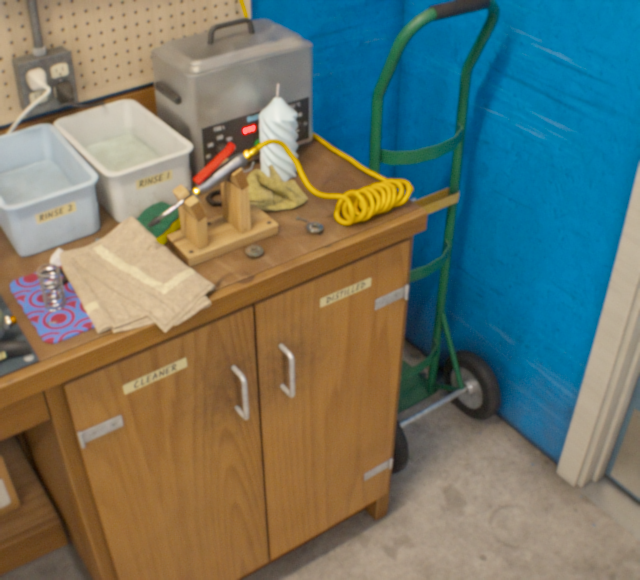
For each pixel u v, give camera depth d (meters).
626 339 1.759
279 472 1.592
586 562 1.863
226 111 1.479
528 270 1.959
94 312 1.200
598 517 1.971
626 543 1.903
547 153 1.778
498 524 1.964
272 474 1.581
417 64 2.038
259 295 1.303
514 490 2.050
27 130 1.484
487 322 2.159
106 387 1.218
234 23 1.487
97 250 1.310
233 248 1.348
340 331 1.487
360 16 1.939
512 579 1.833
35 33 1.439
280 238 1.381
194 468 1.433
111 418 1.255
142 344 1.206
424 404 2.305
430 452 2.160
